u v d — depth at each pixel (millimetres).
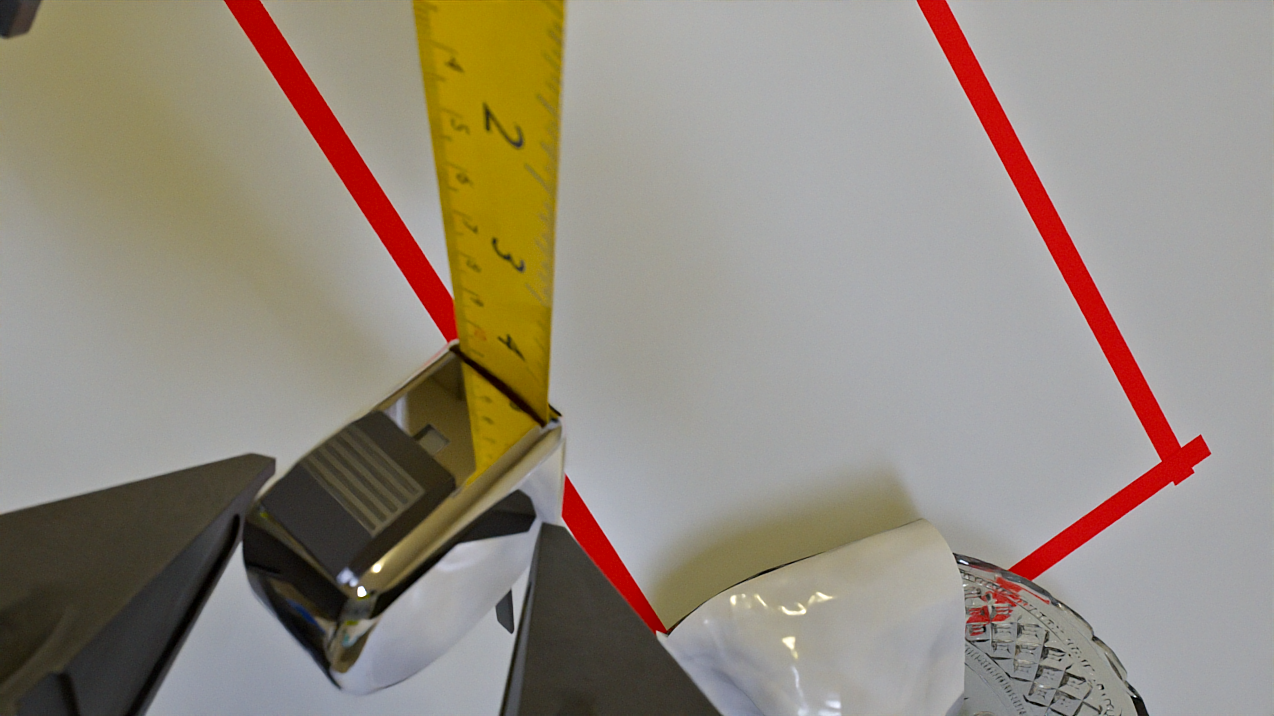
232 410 303
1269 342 359
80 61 285
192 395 301
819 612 279
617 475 325
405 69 299
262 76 293
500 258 90
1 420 293
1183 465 359
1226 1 340
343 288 304
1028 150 335
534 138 70
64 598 79
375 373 309
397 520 92
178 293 297
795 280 327
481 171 80
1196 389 356
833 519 340
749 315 326
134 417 299
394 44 298
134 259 294
